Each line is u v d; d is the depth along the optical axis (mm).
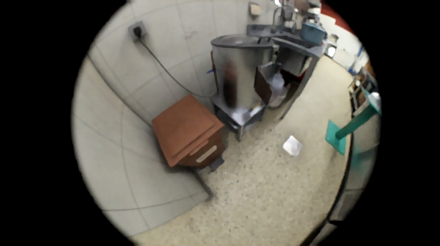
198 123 534
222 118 1100
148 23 273
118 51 254
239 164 932
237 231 551
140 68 415
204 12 413
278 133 1079
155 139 636
